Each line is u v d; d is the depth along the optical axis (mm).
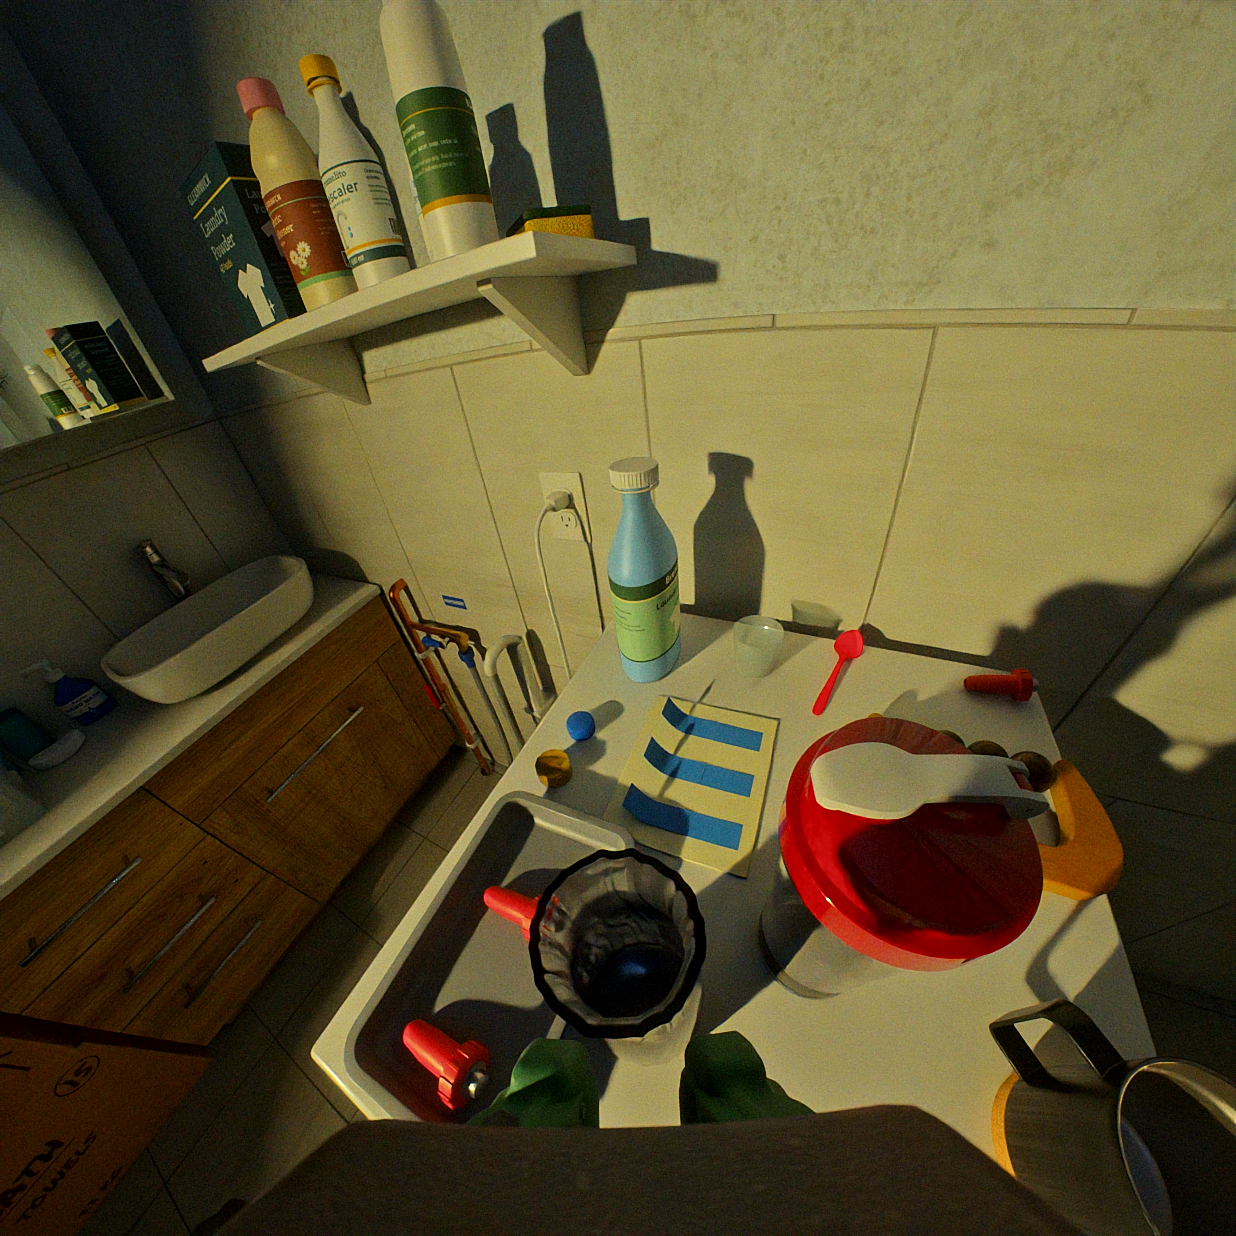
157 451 852
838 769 145
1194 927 572
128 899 638
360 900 1116
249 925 826
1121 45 192
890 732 174
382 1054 253
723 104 301
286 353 551
